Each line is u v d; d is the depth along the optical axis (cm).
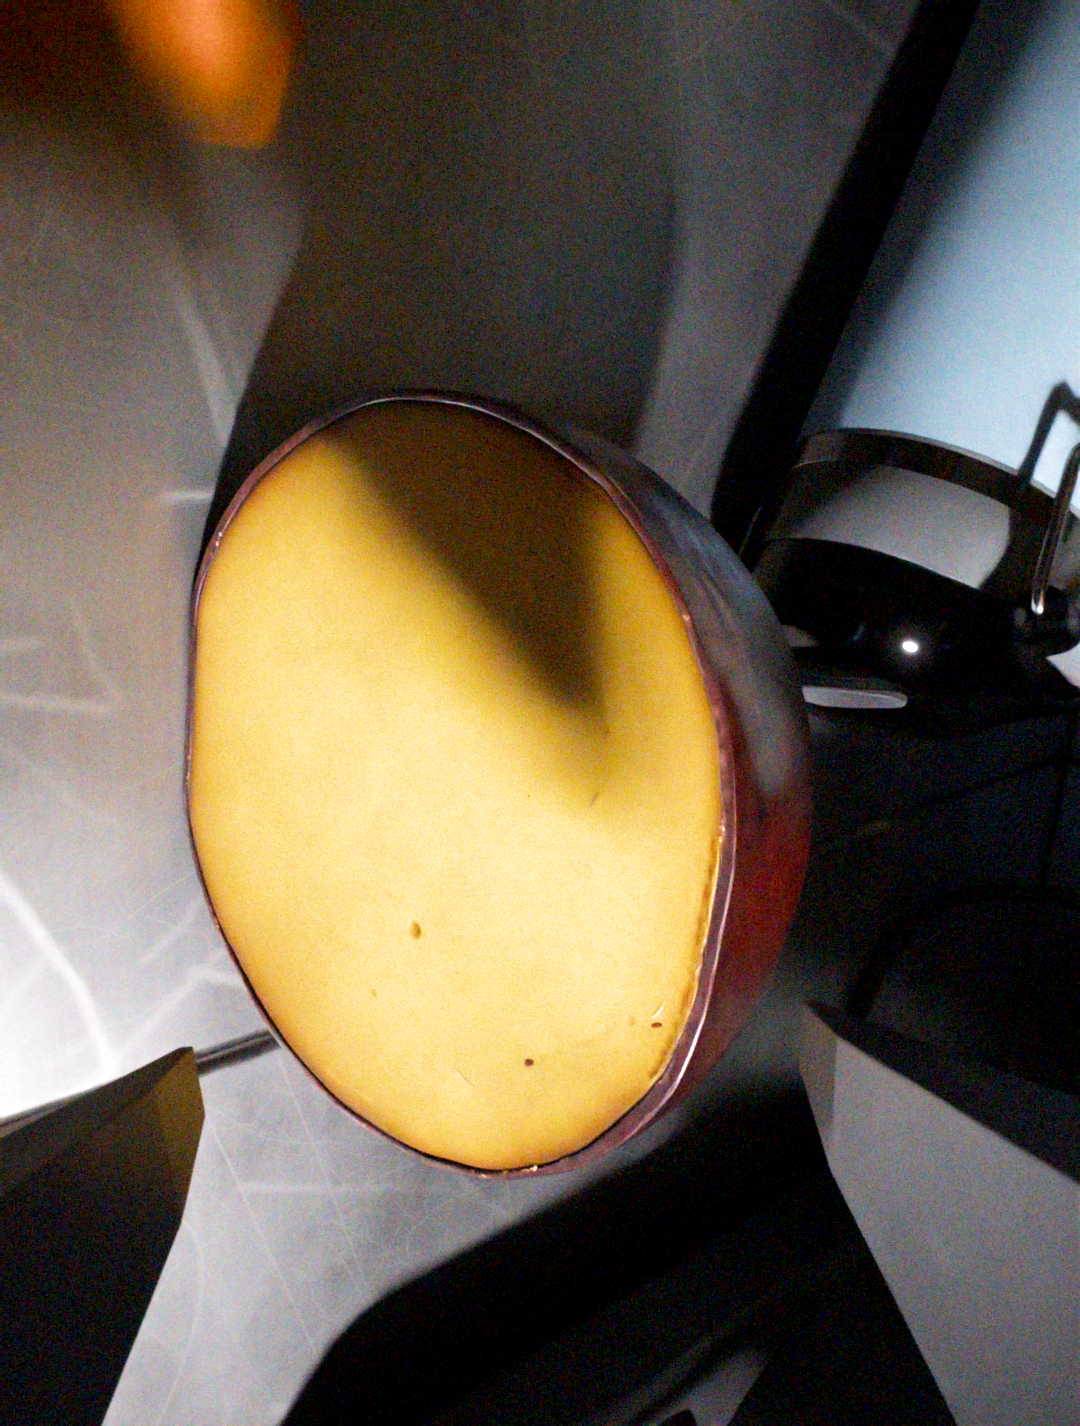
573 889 18.1
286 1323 30.0
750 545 32.9
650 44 27.1
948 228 28.8
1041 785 50.1
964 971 49.9
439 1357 34.2
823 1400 36.6
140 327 21.4
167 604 23.1
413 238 24.5
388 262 24.3
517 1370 33.8
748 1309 36.6
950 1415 35.5
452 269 25.3
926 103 33.9
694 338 30.4
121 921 24.2
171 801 24.2
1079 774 50.5
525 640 18.1
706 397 31.2
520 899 18.8
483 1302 34.9
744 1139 41.9
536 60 25.3
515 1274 35.5
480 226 25.4
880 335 29.2
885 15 31.9
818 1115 14.2
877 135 32.9
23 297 20.0
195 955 25.5
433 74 23.8
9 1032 23.2
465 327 25.9
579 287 27.6
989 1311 10.4
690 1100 39.1
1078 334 27.5
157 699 23.4
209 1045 26.3
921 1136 11.3
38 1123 11.8
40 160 19.7
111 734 23.0
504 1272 35.1
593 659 17.3
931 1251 11.4
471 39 24.2
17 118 19.3
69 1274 11.0
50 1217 10.7
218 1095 26.8
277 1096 27.9
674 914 17.0
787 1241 39.4
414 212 24.3
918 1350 37.5
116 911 24.0
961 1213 10.7
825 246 32.7
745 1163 42.4
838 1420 36.1
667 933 17.1
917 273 29.0
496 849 19.0
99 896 23.7
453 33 23.9
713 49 28.3
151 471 22.2
